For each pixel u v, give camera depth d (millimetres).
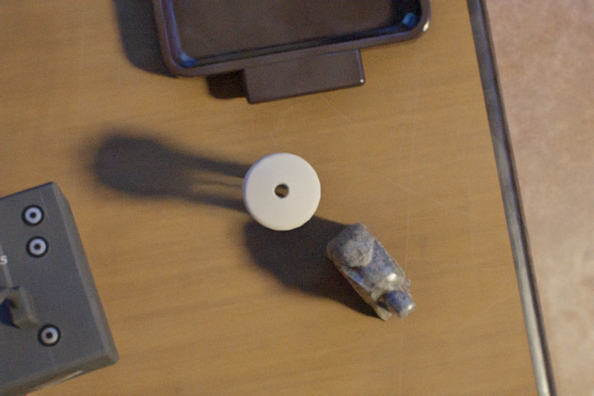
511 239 604
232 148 606
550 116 1329
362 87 607
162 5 595
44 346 413
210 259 604
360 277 562
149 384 602
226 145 606
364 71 607
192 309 603
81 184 605
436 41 608
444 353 602
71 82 607
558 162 1327
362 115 606
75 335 414
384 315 593
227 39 603
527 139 1328
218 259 604
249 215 605
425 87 607
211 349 602
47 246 421
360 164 606
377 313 591
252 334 603
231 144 606
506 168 606
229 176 605
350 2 603
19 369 411
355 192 605
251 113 606
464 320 603
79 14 608
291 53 590
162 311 603
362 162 606
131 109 607
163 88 607
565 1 1333
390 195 605
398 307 557
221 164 606
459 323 603
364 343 602
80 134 606
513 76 1330
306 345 602
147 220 605
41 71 607
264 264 604
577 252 1323
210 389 602
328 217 605
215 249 604
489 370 602
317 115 606
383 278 558
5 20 608
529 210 1325
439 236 604
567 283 1322
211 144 606
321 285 603
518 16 1333
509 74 1330
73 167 606
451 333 603
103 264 604
